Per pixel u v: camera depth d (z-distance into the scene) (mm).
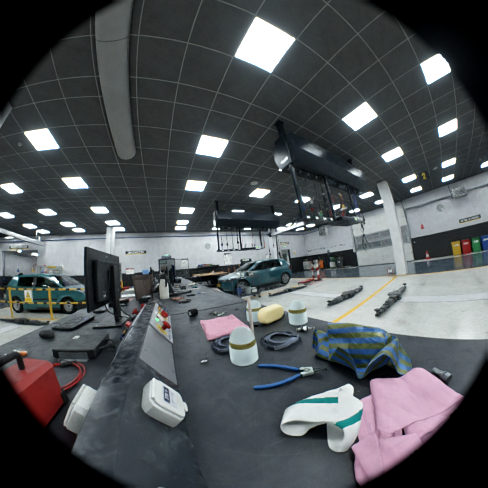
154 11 639
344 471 71
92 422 92
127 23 645
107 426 95
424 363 195
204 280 10322
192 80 1656
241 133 2865
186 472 89
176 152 3142
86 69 962
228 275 7506
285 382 294
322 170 2664
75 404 114
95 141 2199
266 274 7557
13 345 242
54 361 283
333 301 3498
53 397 129
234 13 833
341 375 279
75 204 4163
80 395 136
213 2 681
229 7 757
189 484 71
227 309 1051
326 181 2773
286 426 175
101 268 712
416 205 6570
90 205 4530
